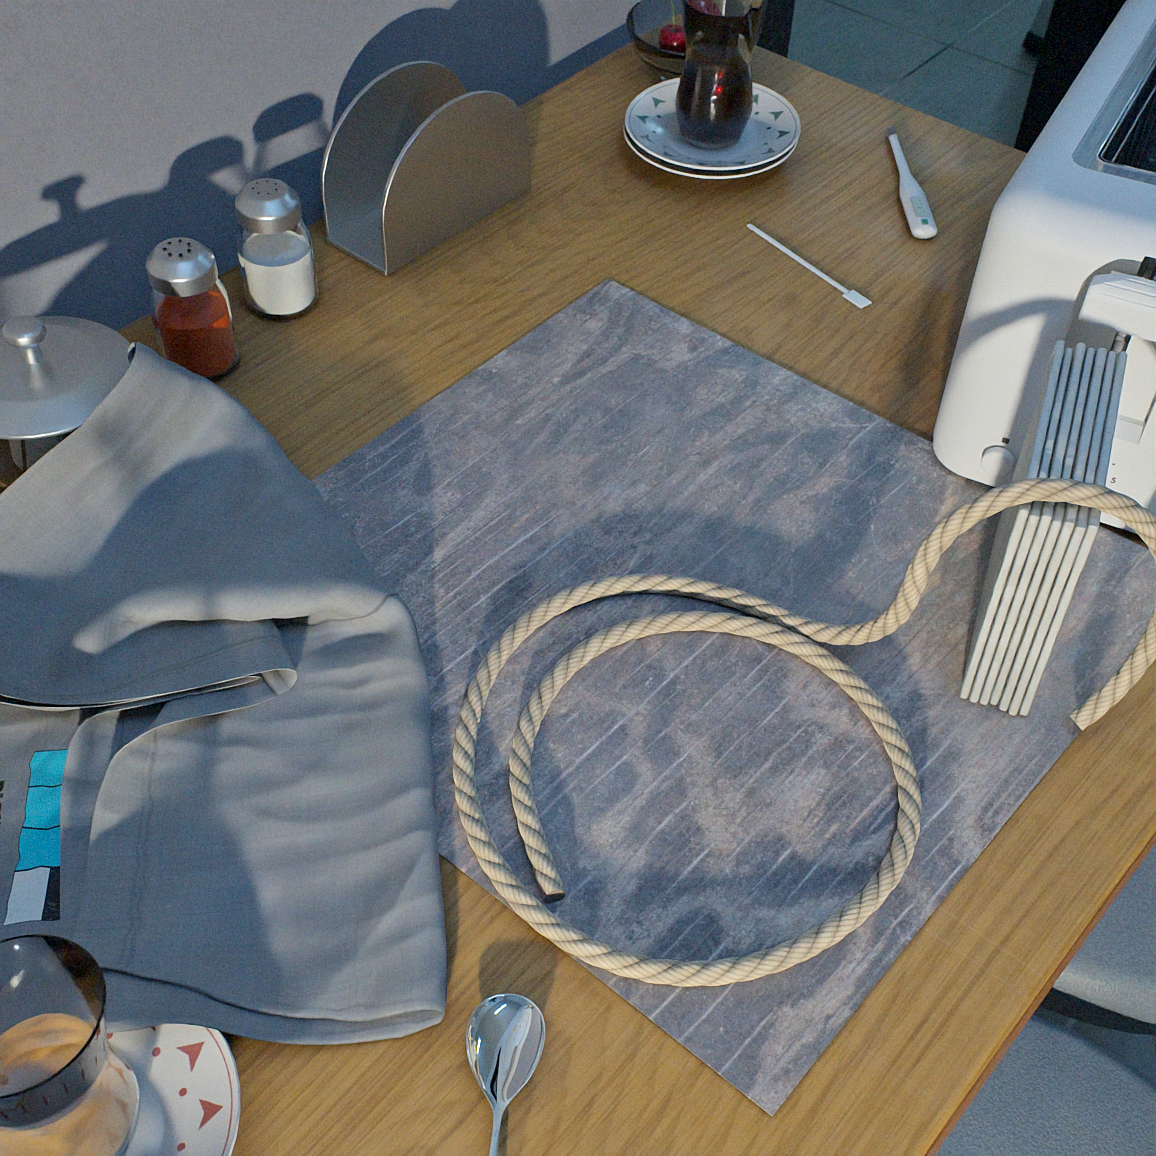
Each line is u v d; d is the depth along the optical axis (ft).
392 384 2.814
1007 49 8.742
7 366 2.440
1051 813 2.181
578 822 2.146
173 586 2.309
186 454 2.590
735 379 2.840
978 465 2.608
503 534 2.544
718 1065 1.903
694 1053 1.912
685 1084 1.890
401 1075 1.890
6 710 2.260
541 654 2.361
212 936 1.994
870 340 2.933
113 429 2.438
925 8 9.072
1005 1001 1.978
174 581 2.322
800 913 2.053
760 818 2.157
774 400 2.799
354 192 3.104
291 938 2.000
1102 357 2.244
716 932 2.030
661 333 2.933
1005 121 8.213
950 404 2.584
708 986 1.975
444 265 3.077
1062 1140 2.821
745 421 2.757
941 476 2.663
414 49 3.293
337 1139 1.836
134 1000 1.866
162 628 2.333
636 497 2.613
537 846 2.080
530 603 2.436
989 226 2.371
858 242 3.158
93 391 2.428
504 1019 1.935
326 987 1.949
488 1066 1.887
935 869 2.106
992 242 2.360
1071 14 6.864
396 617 2.336
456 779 2.160
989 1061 1.932
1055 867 2.119
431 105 3.158
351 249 3.084
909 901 2.070
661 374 2.847
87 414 2.405
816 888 2.080
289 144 3.143
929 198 3.273
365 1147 1.829
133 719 2.246
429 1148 1.830
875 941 2.027
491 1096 1.855
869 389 2.831
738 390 2.818
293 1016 1.918
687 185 3.296
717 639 2.390
